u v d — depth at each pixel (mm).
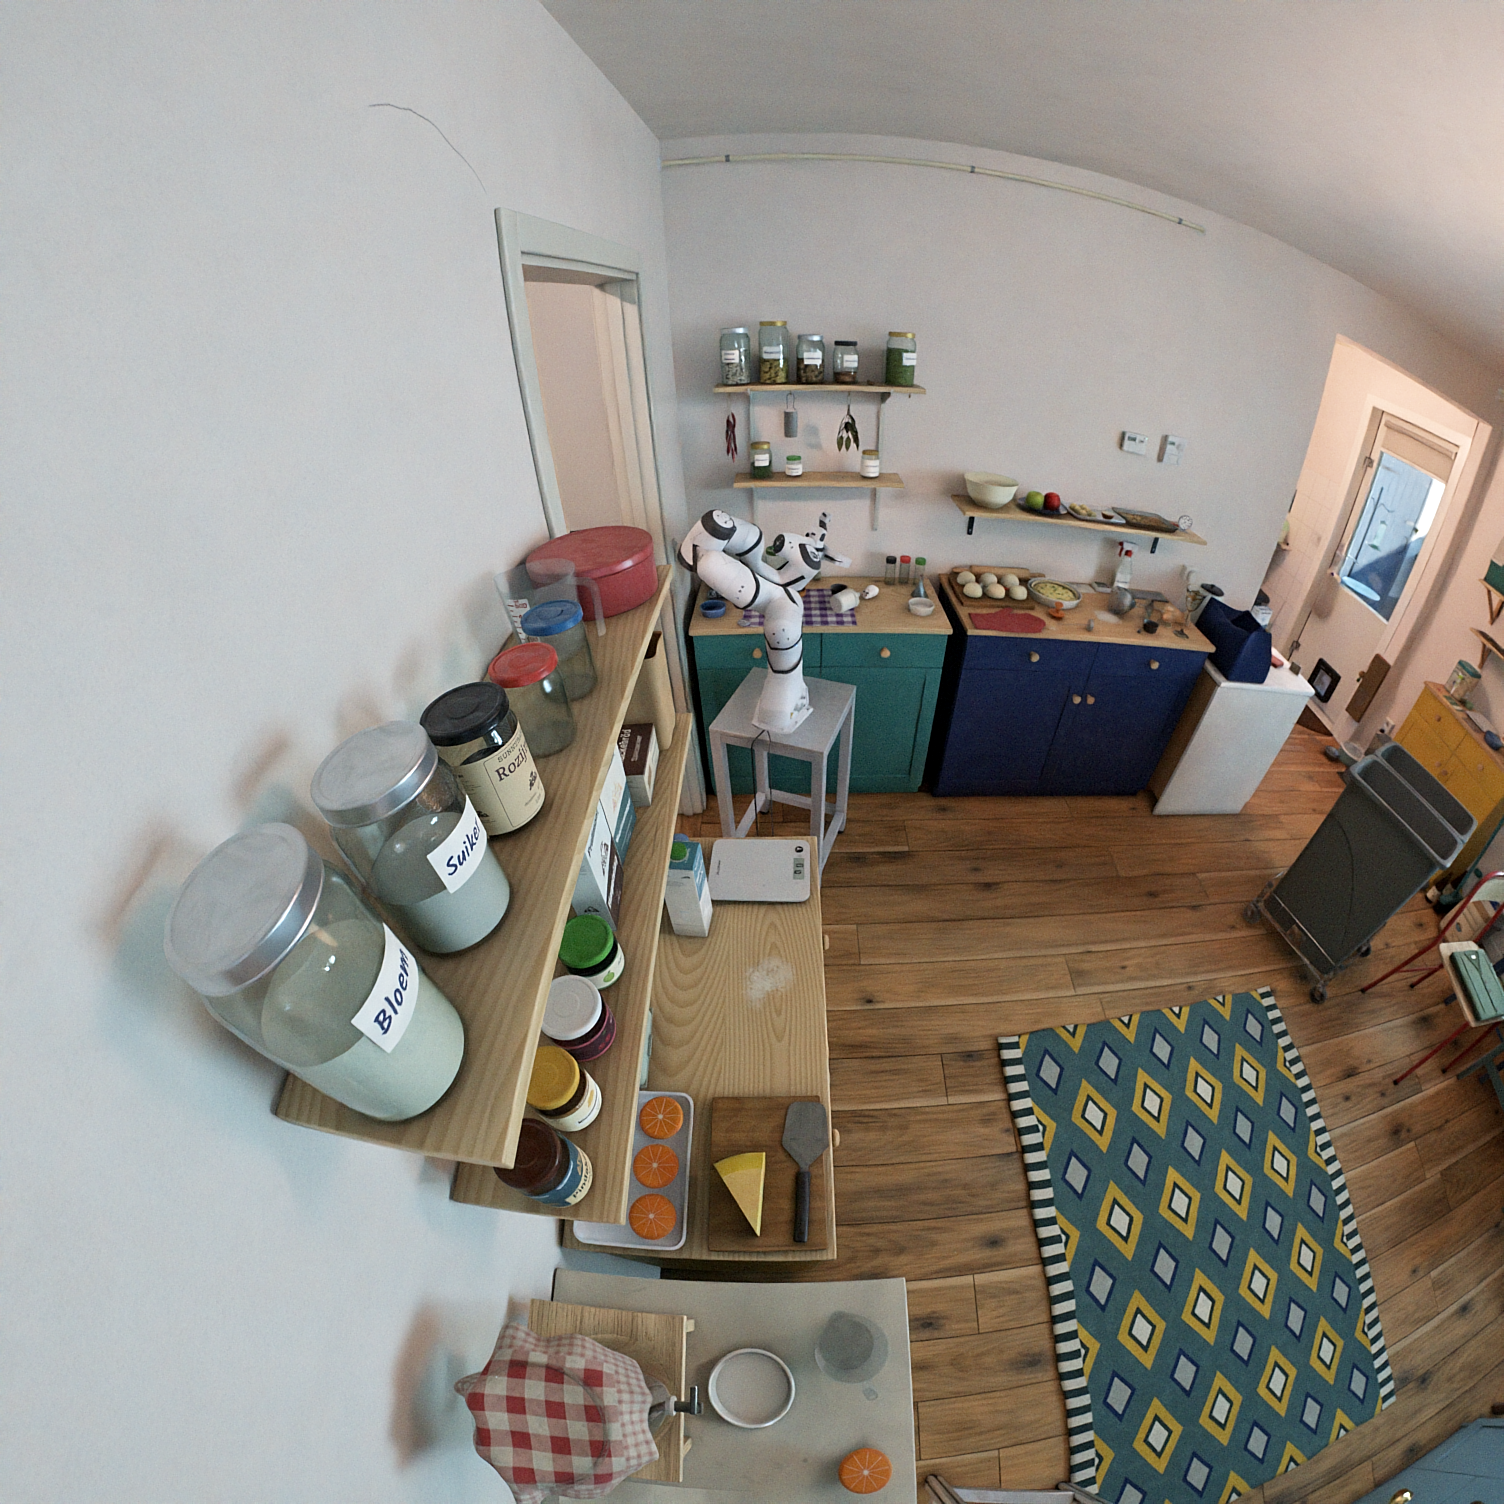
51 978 162
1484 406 1302
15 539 123
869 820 2643
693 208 1367
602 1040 643
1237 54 309
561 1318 595
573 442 1969
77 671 182
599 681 670
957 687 2267
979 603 2164
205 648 281
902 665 2221
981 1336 1273
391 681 508
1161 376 1703
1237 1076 1728
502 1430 337
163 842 254
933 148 1188
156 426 196
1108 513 2006
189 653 268
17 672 141
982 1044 1913
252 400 270
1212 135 624
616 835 835
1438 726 2076
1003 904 2314
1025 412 1884
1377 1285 1076
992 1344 1253
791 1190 855
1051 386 1799
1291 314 1375
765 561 2371
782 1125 931
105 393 149
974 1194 1569
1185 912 2245
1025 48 505
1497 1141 1250
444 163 368
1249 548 2183
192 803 279
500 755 446
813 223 1418
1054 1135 1670
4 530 115
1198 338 1559
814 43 587
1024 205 1308
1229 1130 1598
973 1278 1397
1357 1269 1138
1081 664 2156
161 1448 111
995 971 2108
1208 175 867
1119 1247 1398
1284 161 591
